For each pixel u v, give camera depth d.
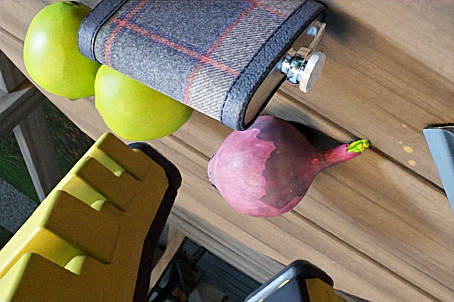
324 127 0.350
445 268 0.405
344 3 0.267
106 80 0.334
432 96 0.285
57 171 1.680
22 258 0.063
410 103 0.296
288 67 0.245
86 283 0.067
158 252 3.484
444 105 0.285
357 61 0.292
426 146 0.316
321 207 0.428
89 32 0.239
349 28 0.278
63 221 0.071
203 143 0.444
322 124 0.349
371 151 0.347
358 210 0.404
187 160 0.482
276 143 0.322
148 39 0.236
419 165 0.331
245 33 0.241
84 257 0.071
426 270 0.421
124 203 0.084
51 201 0.073
